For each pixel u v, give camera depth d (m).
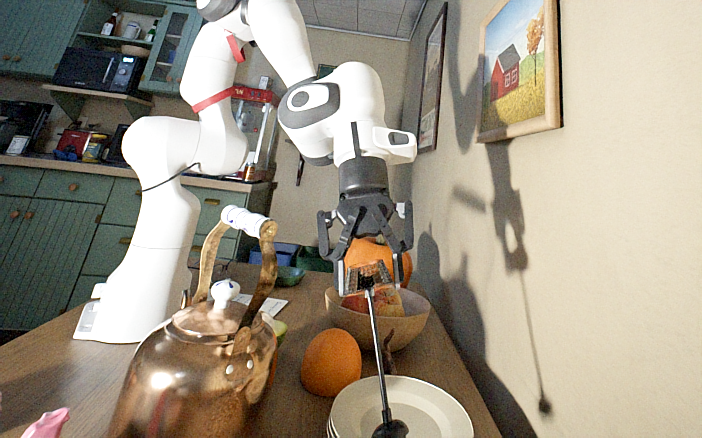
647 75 0.426
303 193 2.919
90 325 0.712
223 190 2.356
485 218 0.874
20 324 2.044
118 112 2.990
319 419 0.541
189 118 3.025
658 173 0.390
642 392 0.376
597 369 0.440
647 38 0.435
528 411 0.576
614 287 0.430
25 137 2.373
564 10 0.644
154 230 0.752
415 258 1.664
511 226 0.727
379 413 0.539
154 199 0.768
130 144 0.764
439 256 1.246
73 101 2.872
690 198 0.349
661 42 0.412
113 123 2.960
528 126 0.657
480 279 0.847
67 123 2.930
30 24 2.834
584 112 0.540
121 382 0.576
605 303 0.441
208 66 0.882
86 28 2.949
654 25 0.427
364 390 0.569
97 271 2.144
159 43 2.875
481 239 0.879
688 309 0.338
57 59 2.767
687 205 0.352
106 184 2.291
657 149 0.396
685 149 0.362
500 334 0.705
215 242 0.610
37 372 0.585
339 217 0.541
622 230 0.430
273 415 0.538
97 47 3.094
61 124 2.924
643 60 0.436
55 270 2.130
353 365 0.619
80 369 0.599
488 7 1.107
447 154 1.351
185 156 0.805
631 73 0.453
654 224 0.386
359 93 0.641
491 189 0.864
